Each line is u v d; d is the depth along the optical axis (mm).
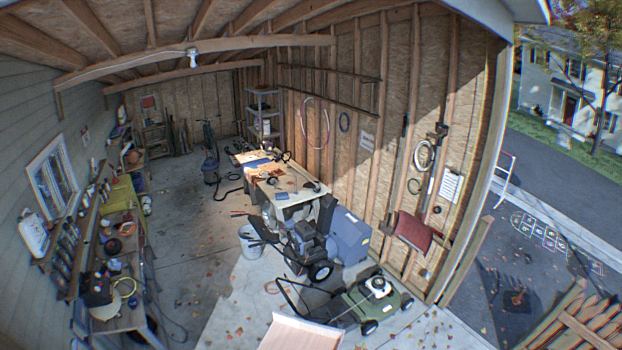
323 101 3583
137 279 1799
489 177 1713
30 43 640
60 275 1012
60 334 785
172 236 3588
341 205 3473
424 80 2075
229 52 3787
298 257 2890
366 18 2388
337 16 2108
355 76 2651
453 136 1958
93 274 1344
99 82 3330
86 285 1219
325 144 3613
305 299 2697
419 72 2096
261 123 4532
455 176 2018
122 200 2747
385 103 2589
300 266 2822
